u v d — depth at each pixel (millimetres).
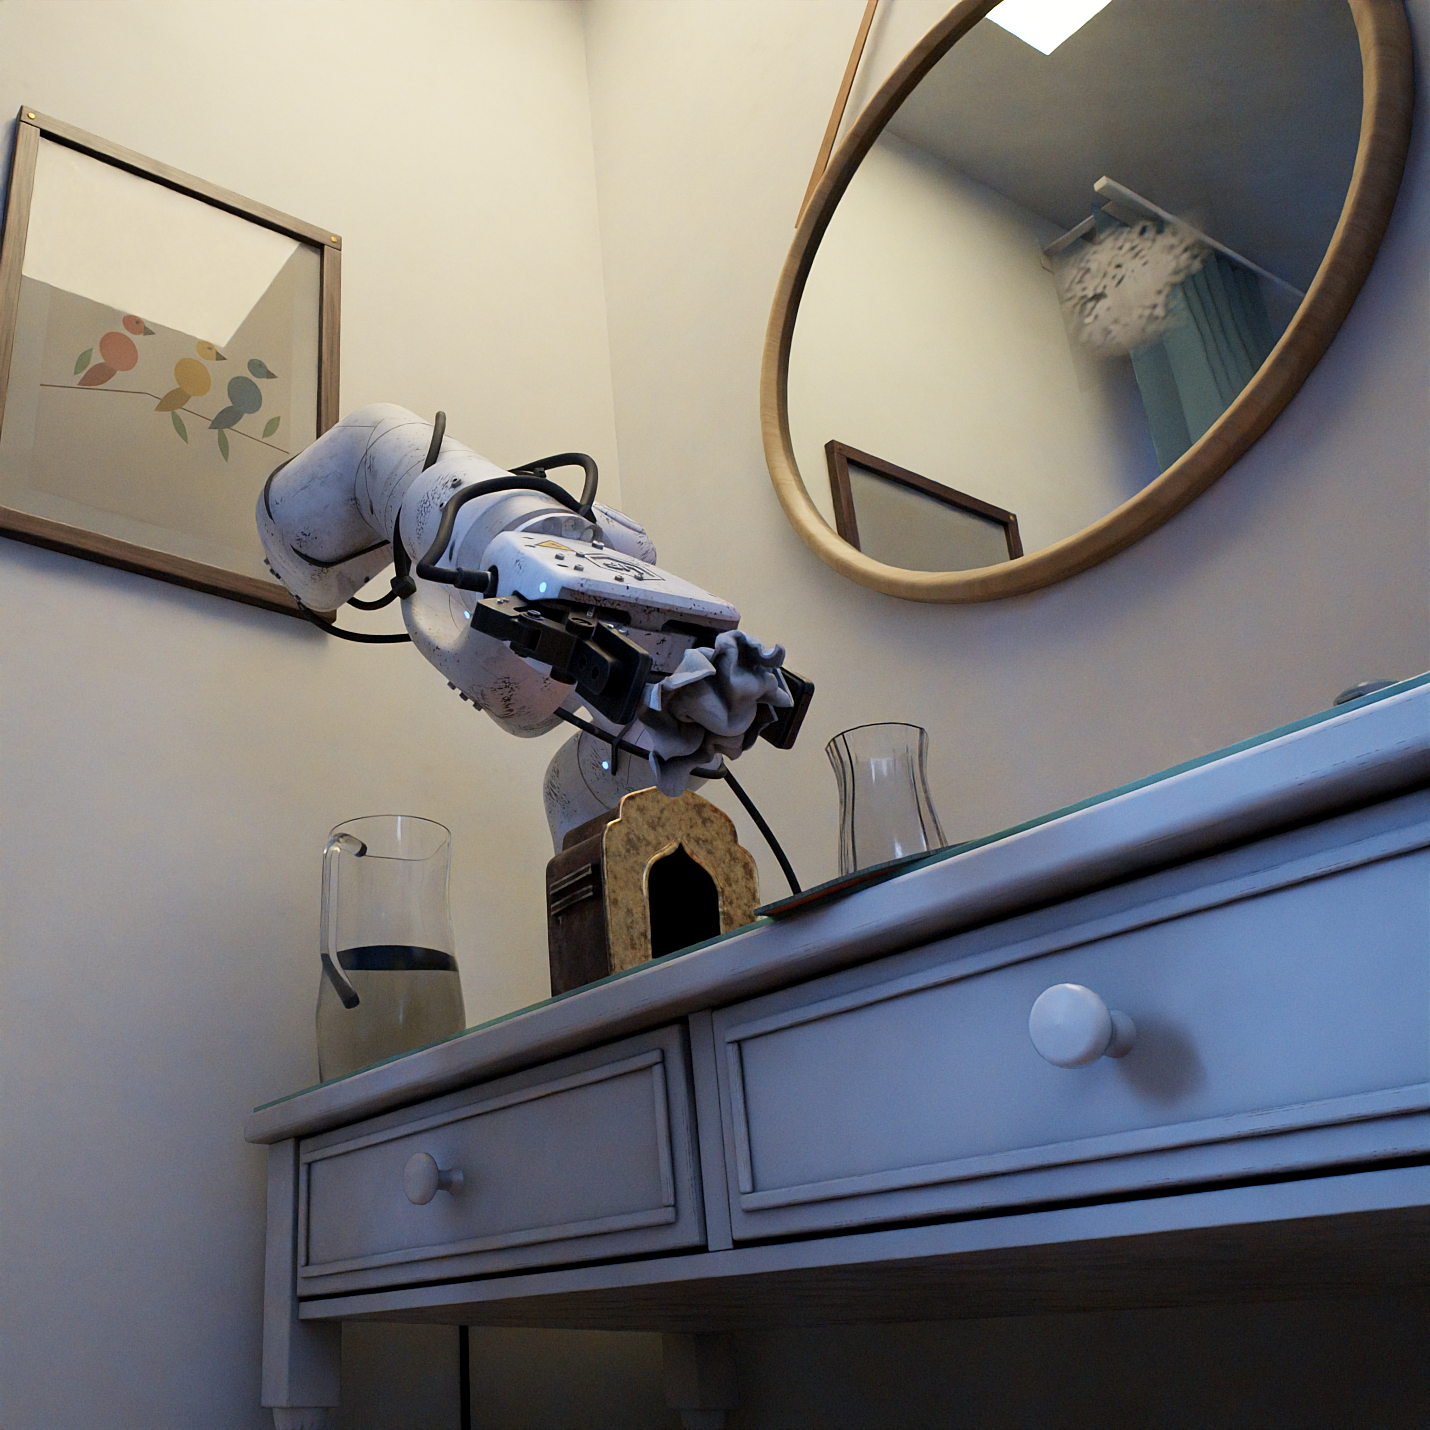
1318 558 977
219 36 1648
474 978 1361
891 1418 1129
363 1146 1018
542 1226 830
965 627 1225
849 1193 641
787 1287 765
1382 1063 470
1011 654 1178
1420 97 981
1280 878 506
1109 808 549
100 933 1192
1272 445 1022
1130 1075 543
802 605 1403
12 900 1165
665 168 1768
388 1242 969
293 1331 1058
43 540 1283
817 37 1563
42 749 1225
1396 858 479
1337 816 498
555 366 1733
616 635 611
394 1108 1010
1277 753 498
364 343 1588
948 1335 1101
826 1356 1195
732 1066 719
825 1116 666
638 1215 756
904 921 624
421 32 1836
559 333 1759
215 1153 1174
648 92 1838
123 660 1295
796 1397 1213
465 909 1384
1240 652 1011
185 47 1614
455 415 1618
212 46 1636
